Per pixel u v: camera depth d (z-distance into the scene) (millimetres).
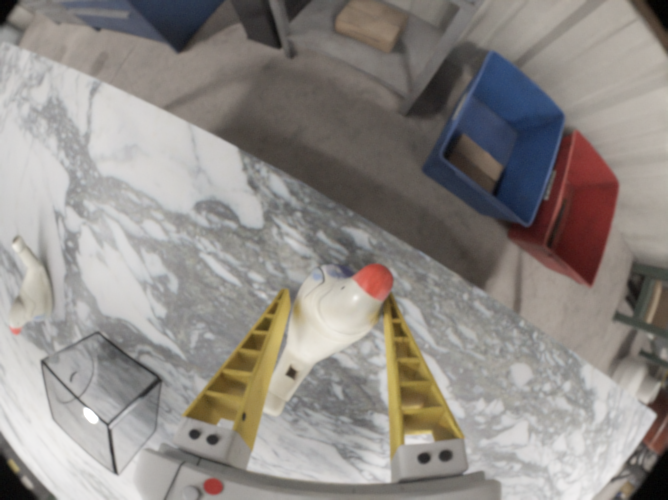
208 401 90
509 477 188
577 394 181
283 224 171
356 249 171
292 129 947
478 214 964
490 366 177
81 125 165
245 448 79
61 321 177
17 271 175
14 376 188
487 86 825
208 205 170
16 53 151
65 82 161
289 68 931
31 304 145
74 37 889
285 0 804
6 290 177
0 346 185
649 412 193
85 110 164
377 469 184
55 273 174
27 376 186
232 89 936
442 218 966
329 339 142
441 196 961
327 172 957
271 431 181
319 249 172
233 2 661
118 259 173
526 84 682
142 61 920
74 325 177
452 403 179
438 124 943
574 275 700
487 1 521
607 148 657
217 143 167
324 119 945
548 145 715
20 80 157
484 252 973
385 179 958
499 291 983
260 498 51
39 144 166
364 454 182
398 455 69
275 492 53
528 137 854
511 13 505
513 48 643
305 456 183
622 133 531
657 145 400
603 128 604
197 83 933
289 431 181
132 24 686
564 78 579
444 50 492
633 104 396
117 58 915
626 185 694
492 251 973
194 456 67
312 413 179
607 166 670
